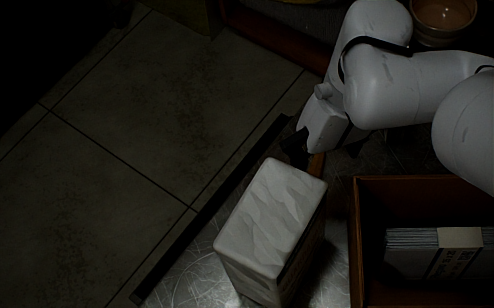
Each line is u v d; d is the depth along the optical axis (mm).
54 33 1956
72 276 1704
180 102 1969
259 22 1961
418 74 556
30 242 1772
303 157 793
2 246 1775
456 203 855
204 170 1832
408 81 552
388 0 607
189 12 2160
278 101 1931
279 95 1941
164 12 2174
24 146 1949
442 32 1020
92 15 1977
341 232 949
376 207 877
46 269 1723
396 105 554
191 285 931
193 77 2015
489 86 416
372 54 566
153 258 1706
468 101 417
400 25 590
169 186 1817
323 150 781
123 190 1827
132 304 1645
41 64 1895
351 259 855
